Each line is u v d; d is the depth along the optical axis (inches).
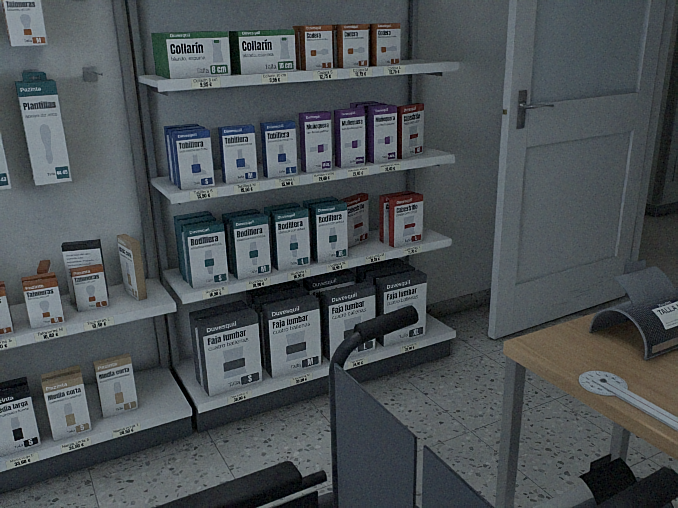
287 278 90.16
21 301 85.34
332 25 86.53
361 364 98.52
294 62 82.82
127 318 80.83
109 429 82.43
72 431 81.08
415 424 90.64
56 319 77.95
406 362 104.65
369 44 89.86
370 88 100.73
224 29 87.52
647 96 115.26
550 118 104.61
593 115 109.56
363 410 35.49
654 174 177.14
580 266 119.91
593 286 123.24
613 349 49.13
